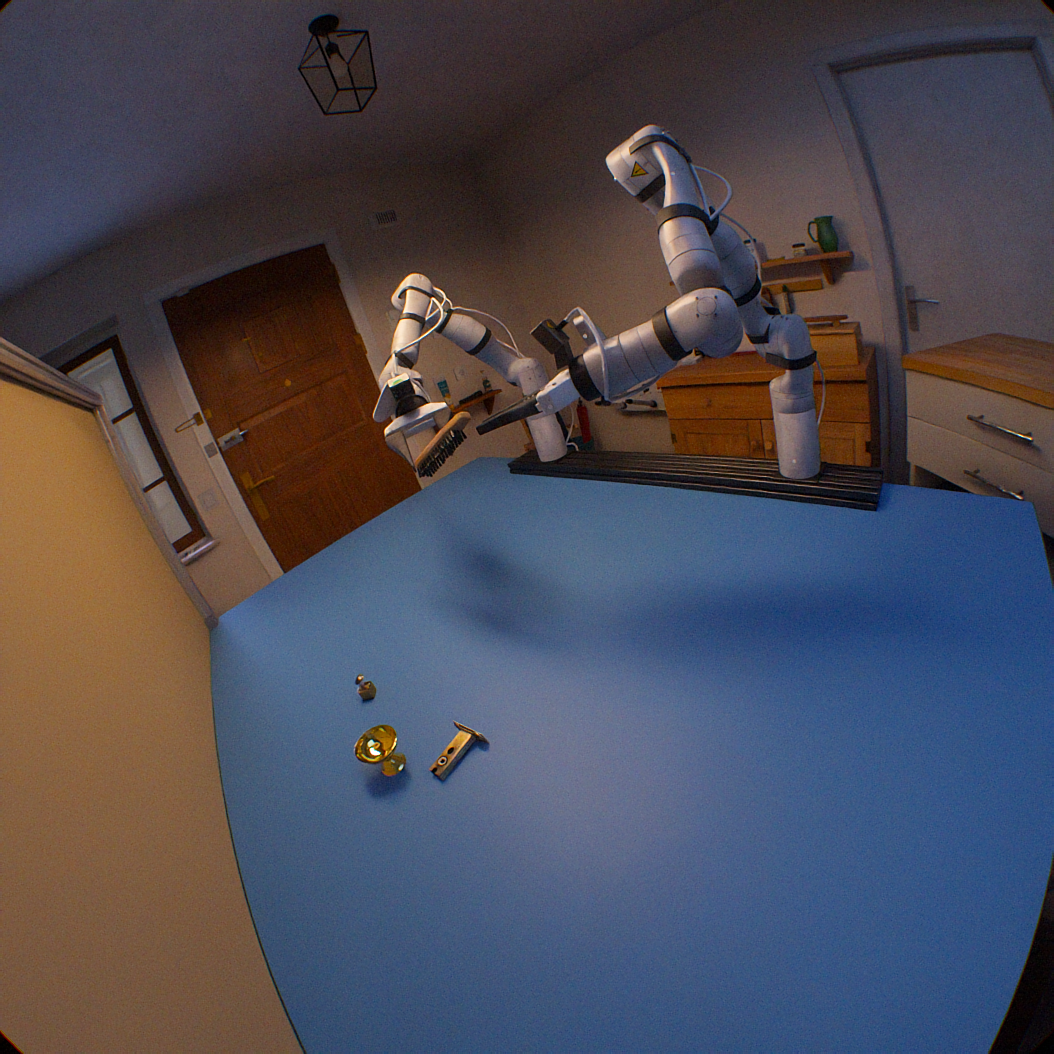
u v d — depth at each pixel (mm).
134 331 1330
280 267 1719
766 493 856
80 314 1130
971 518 531
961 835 203
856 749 348
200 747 601
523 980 258
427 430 2396
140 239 1227
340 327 1985
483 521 1255
